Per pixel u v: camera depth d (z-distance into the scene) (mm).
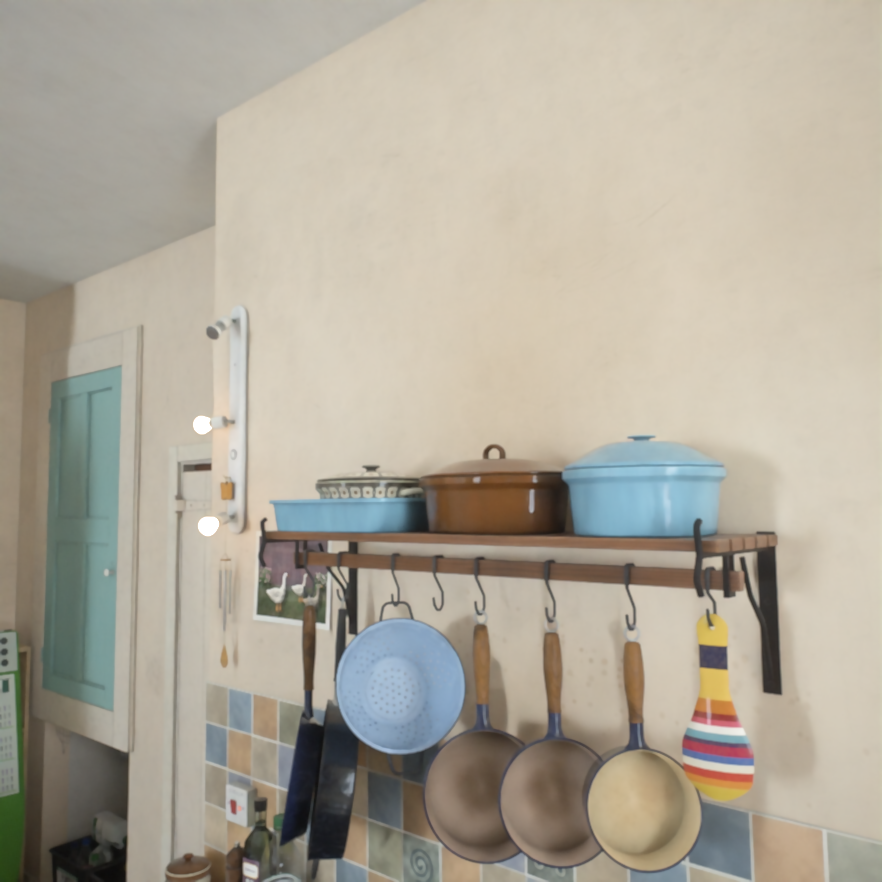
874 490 1121
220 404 2179
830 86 1191
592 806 1188
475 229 1624
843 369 1157
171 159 2537
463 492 1314
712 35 1316
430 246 1703
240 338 2099
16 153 2484
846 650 1133
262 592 2003
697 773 1098
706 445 1283
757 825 1191
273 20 1819
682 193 1335
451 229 1667
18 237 3247
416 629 1509
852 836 1109
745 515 1236
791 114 1226
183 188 2767
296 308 1987
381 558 1524
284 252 2032
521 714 1484
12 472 4173
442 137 1698
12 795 3620
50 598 3836
